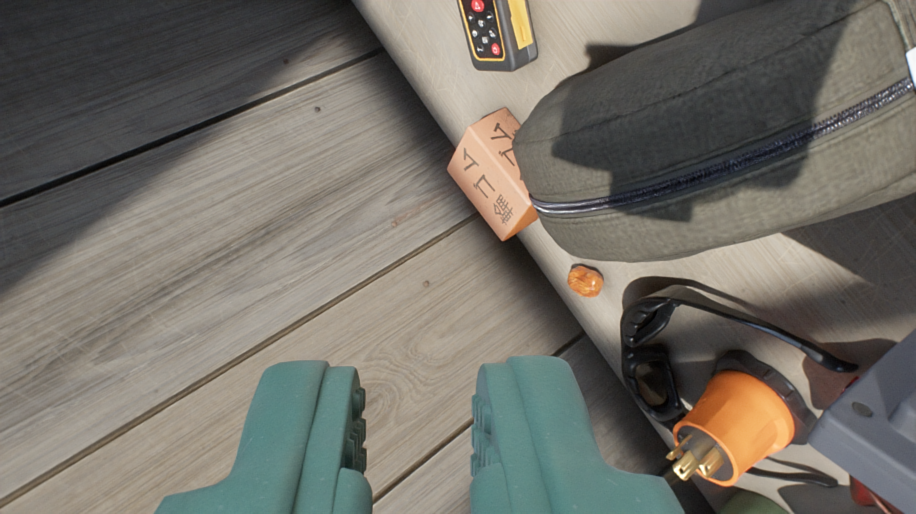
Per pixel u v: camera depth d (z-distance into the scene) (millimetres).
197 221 626
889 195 353
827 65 328
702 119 337
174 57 671
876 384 238
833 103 331
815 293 481
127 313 583
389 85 738
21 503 523
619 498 62
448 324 669
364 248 667
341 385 79
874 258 439
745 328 541
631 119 351
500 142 610
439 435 631
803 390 528
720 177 345
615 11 495
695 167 346
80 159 613
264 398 77
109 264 592
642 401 609
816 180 338
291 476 64
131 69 654
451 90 682
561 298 718
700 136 339
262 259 632
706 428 515
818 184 339
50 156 607
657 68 362
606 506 61
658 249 374
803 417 527
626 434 690
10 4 640
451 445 632
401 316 657
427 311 667
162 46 671
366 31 750
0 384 542
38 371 552
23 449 533
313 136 690
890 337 457
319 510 61
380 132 715
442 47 661
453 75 668
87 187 608
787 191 340
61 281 577
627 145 355
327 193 674
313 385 78
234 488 63
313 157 682
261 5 719
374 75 736
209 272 614
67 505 530
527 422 73
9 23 634
